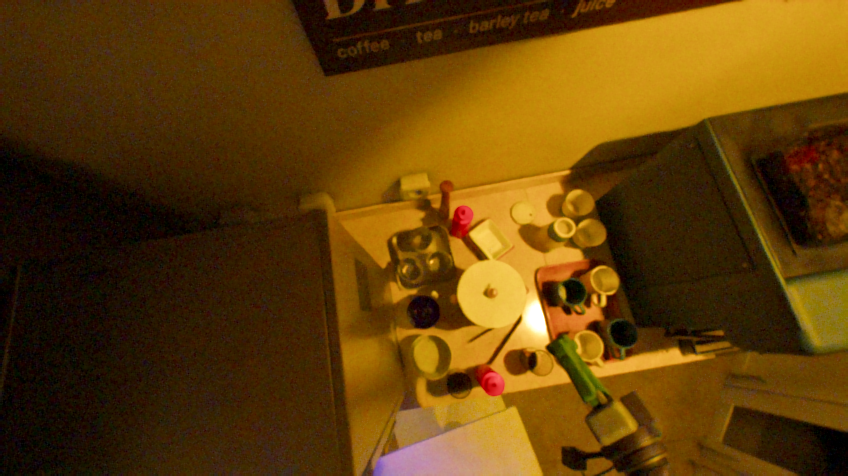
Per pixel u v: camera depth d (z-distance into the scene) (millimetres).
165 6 357
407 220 1047
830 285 511
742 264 573
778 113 591
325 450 349
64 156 560
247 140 603
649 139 893
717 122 594
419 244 1004
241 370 375
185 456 356
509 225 1022
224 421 362
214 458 354
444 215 990
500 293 788
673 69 615
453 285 985
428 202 1025
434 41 447
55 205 533
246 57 435
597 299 947
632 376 1703
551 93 622
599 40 513
